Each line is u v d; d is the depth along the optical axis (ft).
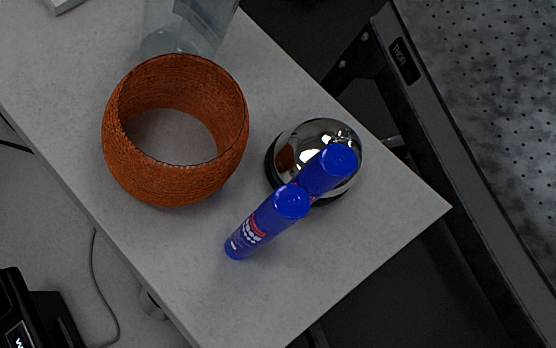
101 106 1.399
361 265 1.273
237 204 1.317
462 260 4.904
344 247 1.286
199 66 1.226
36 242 2.343
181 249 1.278
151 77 1.293
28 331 1.732
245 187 1.332
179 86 1.334
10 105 1.394
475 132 2.355
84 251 2.334
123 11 1.494
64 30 1.471
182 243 1.283
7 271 1.786
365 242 1.291
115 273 2.305
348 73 3.002
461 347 4.658
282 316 1.231
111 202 1.313
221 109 1.313
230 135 1.308
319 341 4.275
